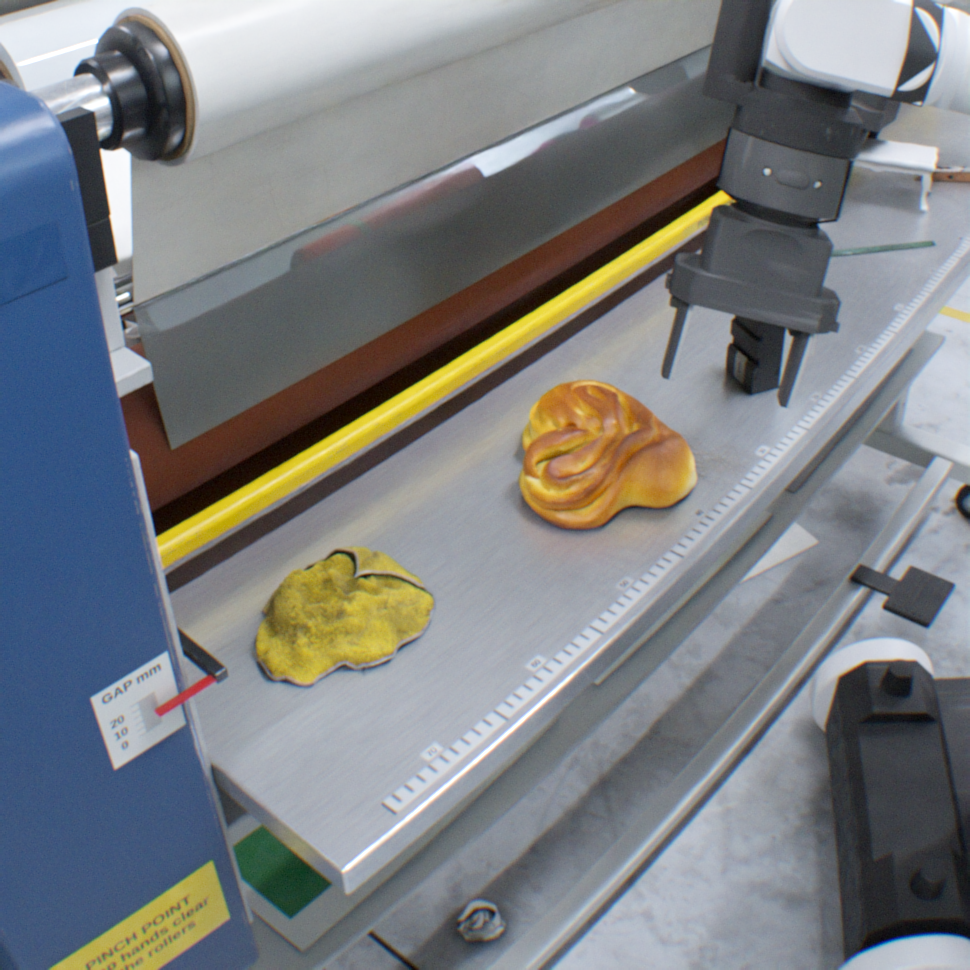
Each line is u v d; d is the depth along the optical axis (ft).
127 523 1.737
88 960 1.911
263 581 2.630
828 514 6.895
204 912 2.130
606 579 2.552
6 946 1.754
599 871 4.263
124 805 1.882
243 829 2.471
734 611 6.211
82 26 2.737
